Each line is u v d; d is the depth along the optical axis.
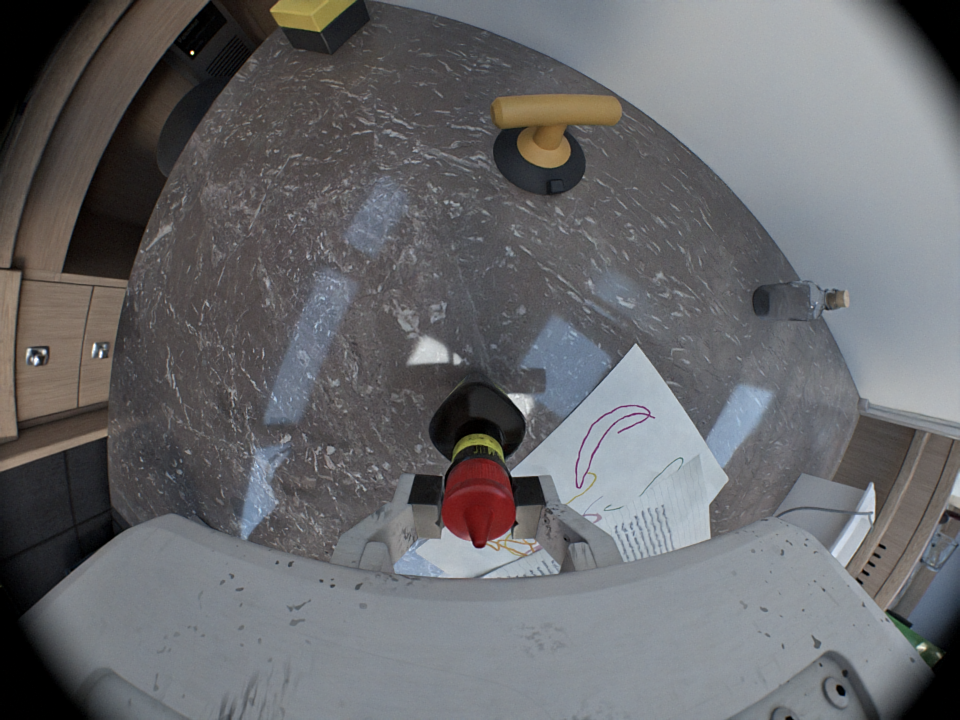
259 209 0.187
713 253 0.219
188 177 0.171
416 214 0.200
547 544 0.082
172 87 0.302
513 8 0.143
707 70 0.119
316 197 0.191
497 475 0.084
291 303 0.201
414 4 0.160
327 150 0.186
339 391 0.212
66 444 0.197
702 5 0.077
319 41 0.149
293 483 0.218
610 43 0.143
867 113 0.059
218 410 0.205
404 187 0.197
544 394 0.223
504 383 0.220
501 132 0.192
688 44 0.109
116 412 0.191
